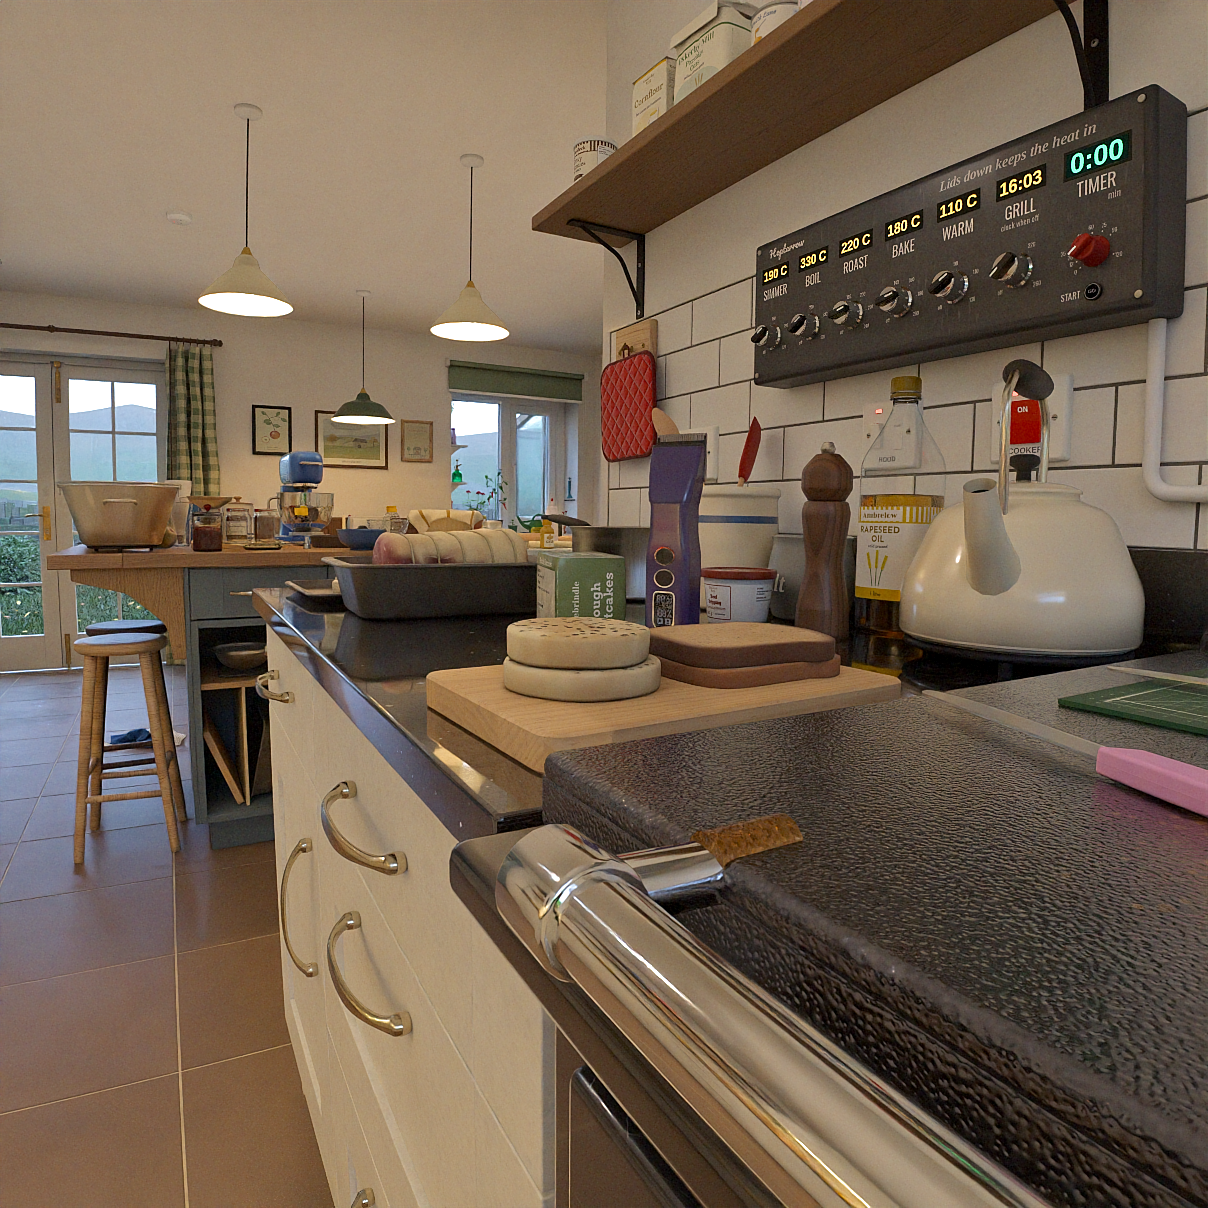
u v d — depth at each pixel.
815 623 0.782
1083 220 0.661
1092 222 0.654
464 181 3.095
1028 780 0.253
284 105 2.477
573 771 0.265
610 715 0.388
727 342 1.205
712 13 0.994
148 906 1.969
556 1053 0.276
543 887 0.166
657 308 1.389
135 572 2.126
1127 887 0.176
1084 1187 0.111
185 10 1.958
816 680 0.480
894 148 0.922
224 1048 1.439
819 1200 0.094
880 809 0.228
